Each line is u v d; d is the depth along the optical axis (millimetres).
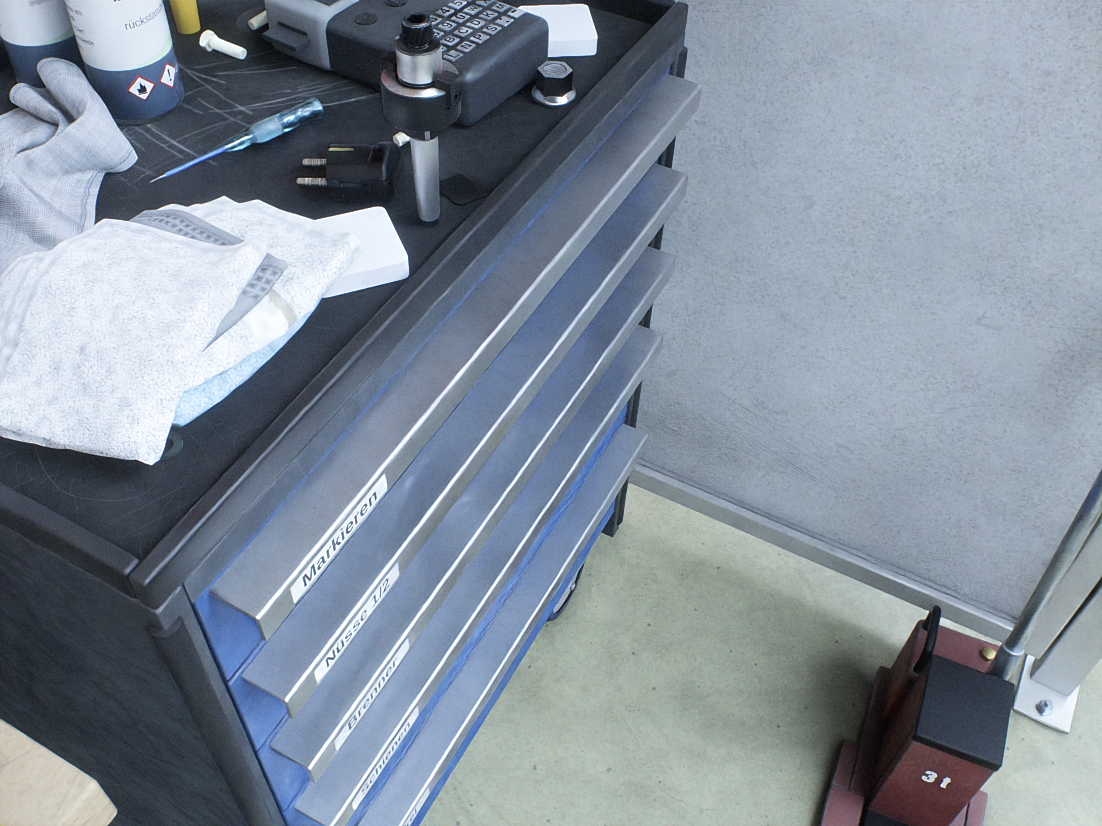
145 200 727
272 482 574
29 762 511
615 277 888
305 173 753
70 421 559
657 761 1407
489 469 861
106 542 515
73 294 584
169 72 776
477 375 693
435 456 743
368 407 646
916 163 1077
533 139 790
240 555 573
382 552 688
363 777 796
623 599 1572
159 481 568
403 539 696
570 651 1512
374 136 786
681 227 1280
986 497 1331
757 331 1332
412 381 663
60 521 522
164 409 551
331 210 726
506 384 791
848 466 1413
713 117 1157
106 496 560
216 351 595
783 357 1340
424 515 709
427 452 745
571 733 1430
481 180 754
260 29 885
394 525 703
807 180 1153
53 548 529
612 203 808
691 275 1323
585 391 937
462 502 838
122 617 550
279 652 638
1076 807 1380
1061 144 991
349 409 620
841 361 1299
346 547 690
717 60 1108
